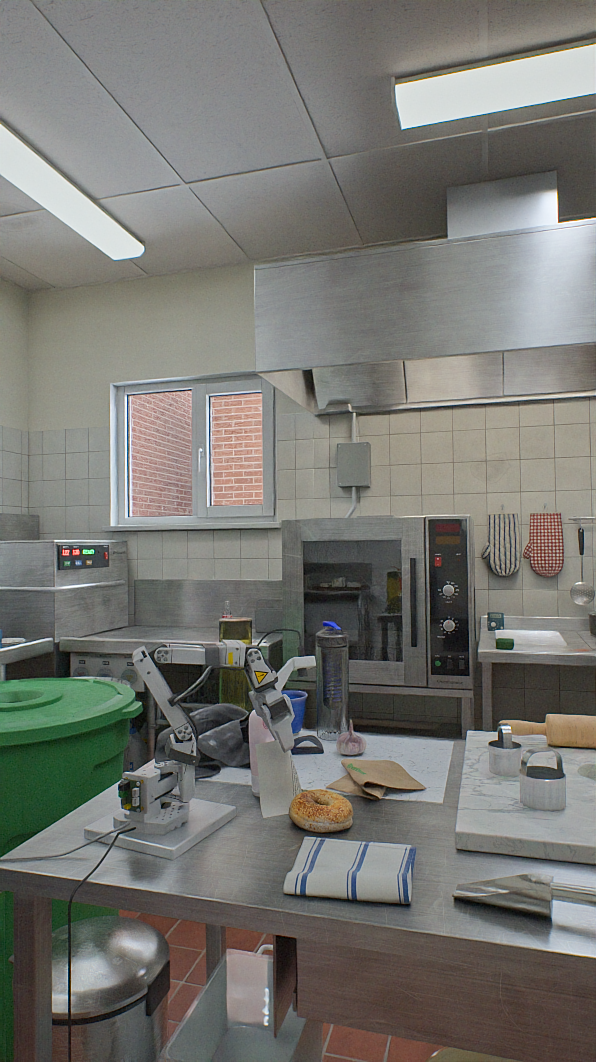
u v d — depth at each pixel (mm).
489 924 716
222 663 980
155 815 939
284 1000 843
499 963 685
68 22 1932
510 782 1069
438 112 2234
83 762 1774
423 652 2586
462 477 3240
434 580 2579
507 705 3160
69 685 2183
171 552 3673
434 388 3190
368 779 1080
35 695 2032
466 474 3235
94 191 2852
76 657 3077
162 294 3721
